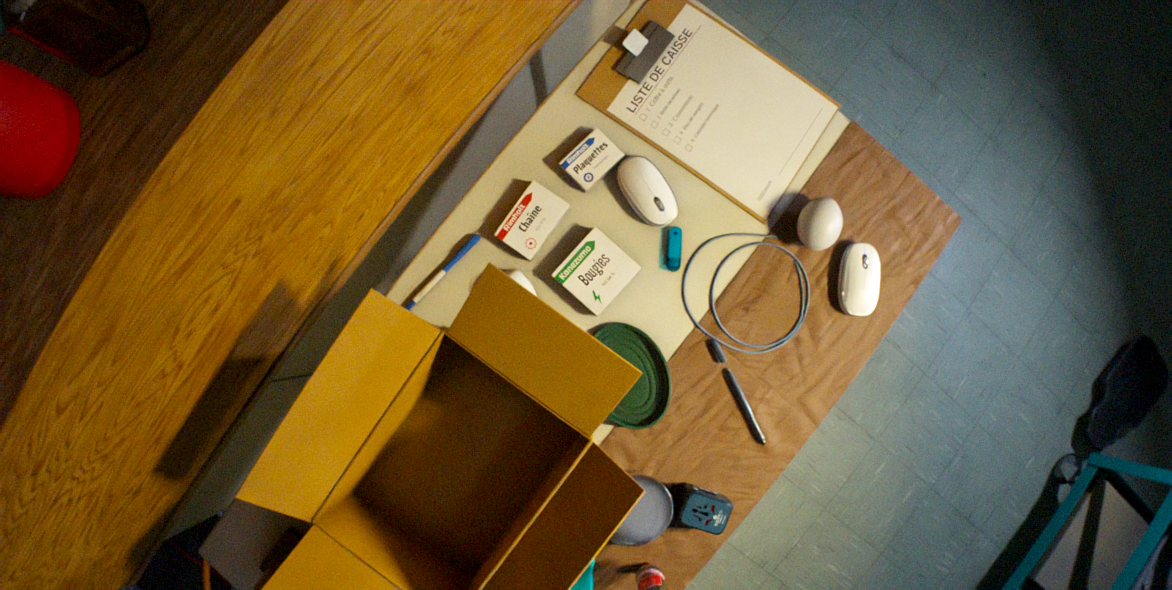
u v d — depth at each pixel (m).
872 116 1.692
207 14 0.439
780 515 1.654
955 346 1.670
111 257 0.447
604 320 0.931
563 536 0.713
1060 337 1.672
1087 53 1.704
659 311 0.932
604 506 0.697
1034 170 1.689
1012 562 1.648
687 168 0.936
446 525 0.914
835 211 0.877
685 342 0.929
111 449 0.626
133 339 0.546
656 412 0.915
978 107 1.695
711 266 0.934
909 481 1.657
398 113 0.739
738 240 0.935
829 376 0.928
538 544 0.731
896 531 1.652
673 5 0.945
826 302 0.931
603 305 0.908
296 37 0.478
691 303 0.932
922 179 1.686
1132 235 1.684
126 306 0.505
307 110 0.568
